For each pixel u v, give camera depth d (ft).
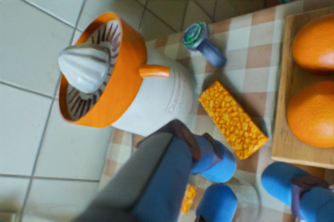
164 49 1.502
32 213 1.284
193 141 0.268
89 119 0.875
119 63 0.801
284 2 2.464
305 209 0.303
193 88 1.180
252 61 1.040
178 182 0.174
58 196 1.396
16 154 1.219
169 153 0.201
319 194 0.297
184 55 1.358
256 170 0.898
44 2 1.299
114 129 1.643
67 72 0.897
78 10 1.457
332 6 0.821
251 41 1.072
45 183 1.337
